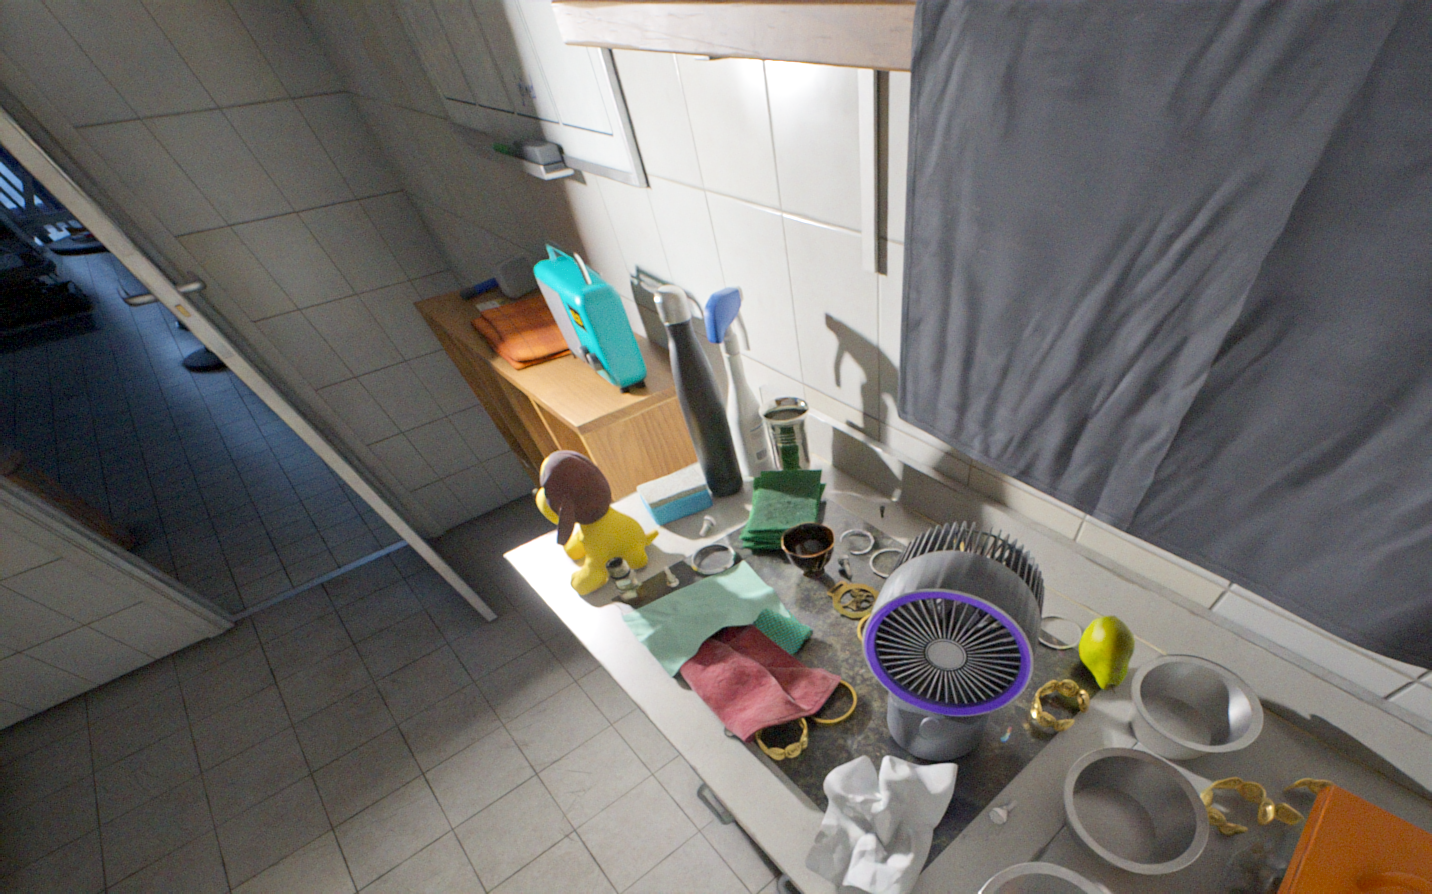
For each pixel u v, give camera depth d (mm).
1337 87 174
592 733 1670
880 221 549
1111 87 212
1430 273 184
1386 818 356
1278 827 490
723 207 699
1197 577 542
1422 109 165
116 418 3024
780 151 583
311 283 1626
